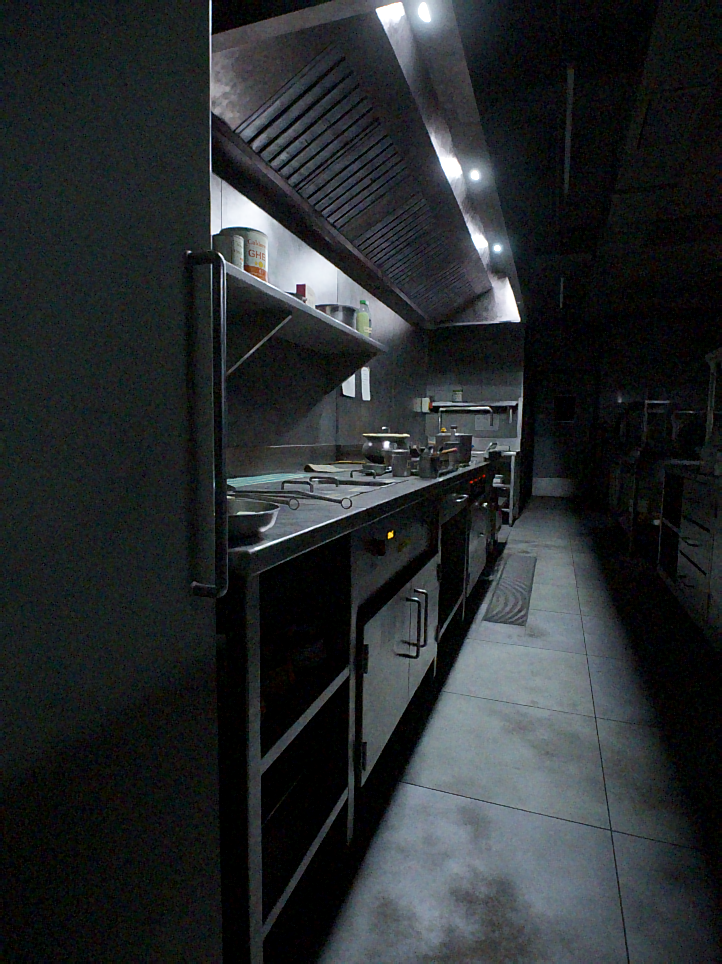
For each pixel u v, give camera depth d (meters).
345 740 1.226
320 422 2.864
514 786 1.538
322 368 2.847
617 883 1.199
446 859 1.266
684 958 1.019
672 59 2.028
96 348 0.532
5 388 0.445
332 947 1.039
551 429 8.991
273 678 1.006
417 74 2.107
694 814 1.424
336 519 1.049
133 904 0.614
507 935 1.069
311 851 1.048
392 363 4.052
